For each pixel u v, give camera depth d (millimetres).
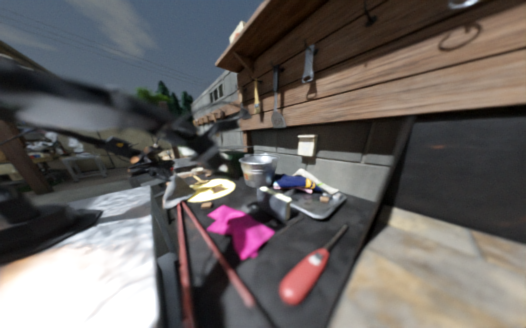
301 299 168
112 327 158
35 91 101
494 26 199
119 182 2398
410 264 189
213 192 523
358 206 398
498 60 202
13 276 221
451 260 193
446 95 244
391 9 269
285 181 505
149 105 173
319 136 524
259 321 158
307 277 188
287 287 176
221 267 224
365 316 139
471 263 188
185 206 399
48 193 1964
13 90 93
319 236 286
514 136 205
